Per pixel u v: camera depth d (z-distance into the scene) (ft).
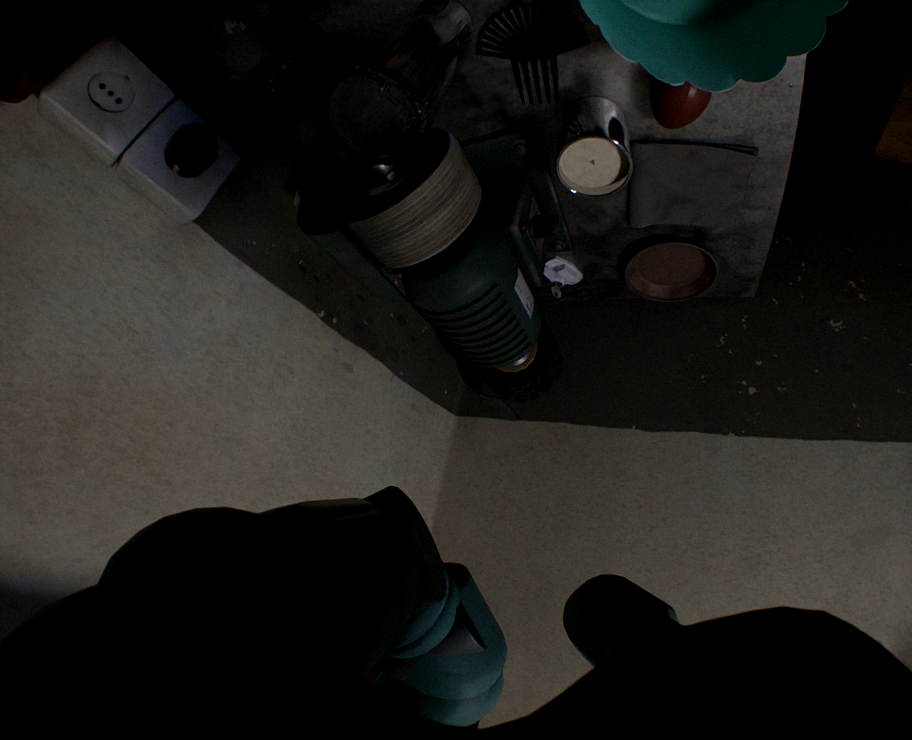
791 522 1.337
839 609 1.074
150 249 0.823
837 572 1.143
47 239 0.568
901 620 0.891
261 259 1.163
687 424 1.745
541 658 1.590
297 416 1.336
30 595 0.513
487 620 0.244
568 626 0.312
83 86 0.485
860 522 1.165
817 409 1.447
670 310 2.017
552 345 1.742
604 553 1.684
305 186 1.293
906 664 0.793
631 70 0.942
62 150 0.546
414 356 1.996
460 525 2.071
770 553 1.334
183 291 0.929
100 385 0.731
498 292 1.226
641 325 2.066
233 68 0.921
